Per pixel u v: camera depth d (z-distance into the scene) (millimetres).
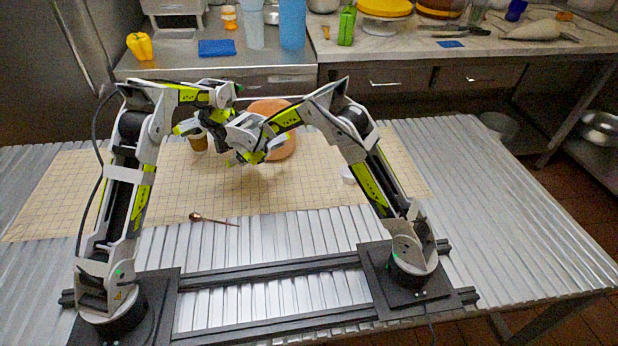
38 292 691
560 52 1527
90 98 1212
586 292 755
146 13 1379
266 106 1039
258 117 741
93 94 1149
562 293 737
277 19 1503
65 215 841
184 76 1208
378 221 870
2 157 1000
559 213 925
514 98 2513
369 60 1395
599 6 1928
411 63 1472
